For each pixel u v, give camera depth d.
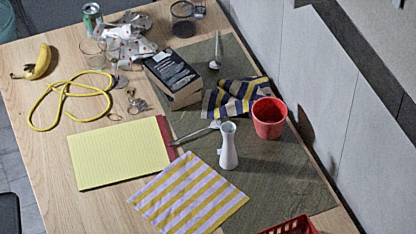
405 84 1.449
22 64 2.259
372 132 1.671
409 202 1.612
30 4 3.199
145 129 2.100
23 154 2.052
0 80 2.218
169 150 2.055
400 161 1.585
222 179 2.004
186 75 2.104
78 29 2.355
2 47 2.302
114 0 3.378
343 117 1.803
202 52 2.296
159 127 2.105
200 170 2.021
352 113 1.741
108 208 1.948
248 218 1.931
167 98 2.121
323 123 1.947
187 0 2.443
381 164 1.684
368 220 1.879
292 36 1.944
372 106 1.623
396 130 1.552
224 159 1.991
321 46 1.781
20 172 2.910
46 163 2.034
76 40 2.324
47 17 3.294
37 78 2.225
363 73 1.608
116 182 1.996
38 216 2.788
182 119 2.131
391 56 1.464
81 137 2.080
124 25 2.250
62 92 2.172
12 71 2.241
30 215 2.790
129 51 2.246
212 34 2.348
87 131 2.094
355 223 1.976
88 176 1.999
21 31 3.389
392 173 1.644
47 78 2.225
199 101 2.174
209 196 1.970
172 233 1.902
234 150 1.974
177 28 2.358
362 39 1.556
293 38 1.942
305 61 1.917
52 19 3.315
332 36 1.699
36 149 2.063
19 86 2.205
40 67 2.209
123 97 2.183
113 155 2.043
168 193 1.977
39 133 2.097
